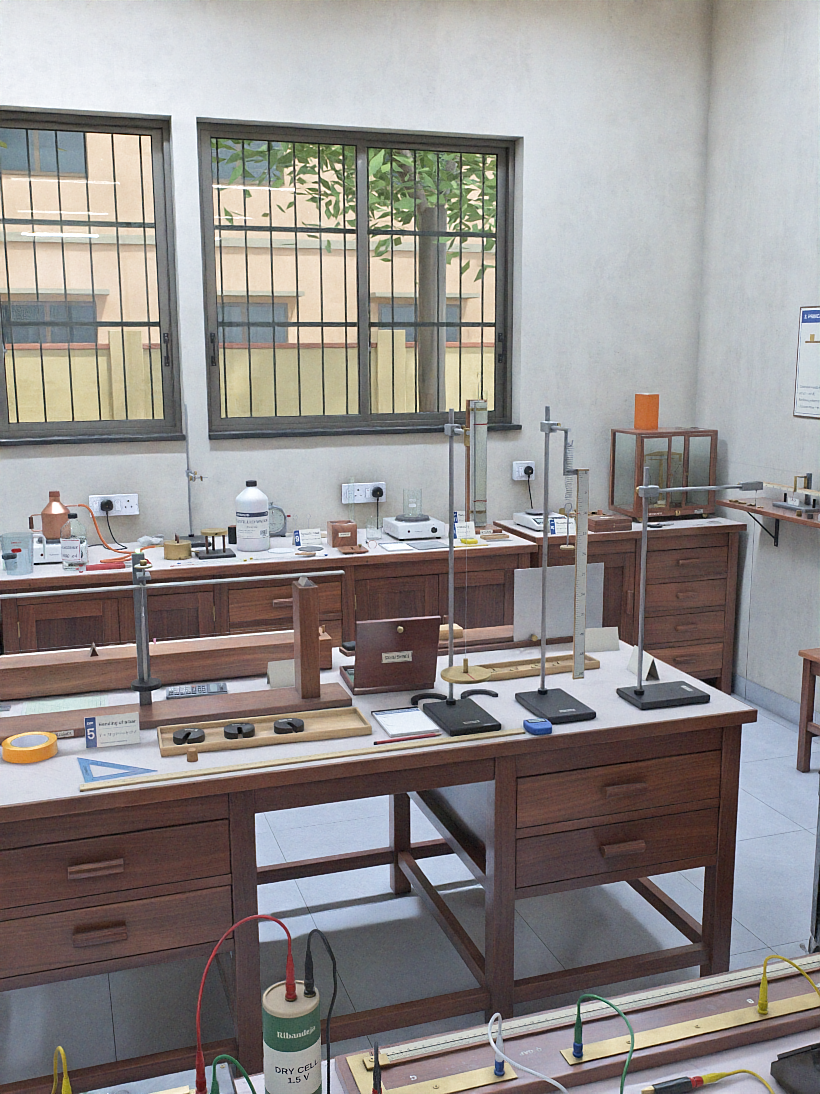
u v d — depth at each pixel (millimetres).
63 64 4293
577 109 5004
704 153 5247
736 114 5010
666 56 5099
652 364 5353
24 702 2749
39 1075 2535
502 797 2509
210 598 4214
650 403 5170
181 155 4491
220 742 2409
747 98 4926
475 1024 2717
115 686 2836
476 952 2780
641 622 2688
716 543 5093
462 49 4787
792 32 4608
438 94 4788
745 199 4986
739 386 5117
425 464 5065
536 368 5160
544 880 2587
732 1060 1356
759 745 4605
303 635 2666
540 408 5202
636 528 4975
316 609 2666
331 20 4589
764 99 4812
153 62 4397
